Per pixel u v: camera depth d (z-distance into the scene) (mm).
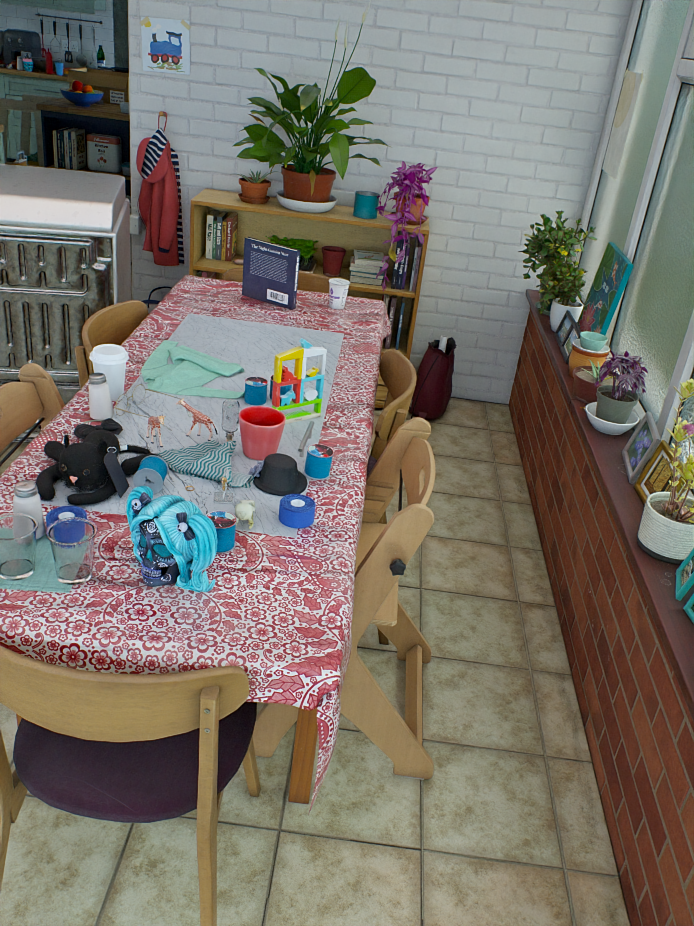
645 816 1805
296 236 3921
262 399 2151
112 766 1459
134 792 1425
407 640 2421
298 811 1964
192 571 1506
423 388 3895
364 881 1824
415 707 2202
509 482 3516
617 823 1965
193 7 3504
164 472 1724
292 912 1744
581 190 3734
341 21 3489
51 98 6166
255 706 1655
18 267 3003
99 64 7644
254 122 3702
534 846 1951
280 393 2171
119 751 1486
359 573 1799
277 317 2776
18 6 7580
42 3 7276
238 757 1533
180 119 3719
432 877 1851
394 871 1853
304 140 3513
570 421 2917
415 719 2164
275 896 1771
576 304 3417
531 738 2249
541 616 2727
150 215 3826
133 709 1234
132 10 3526
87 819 1883
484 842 1945
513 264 3915
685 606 1799
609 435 2574
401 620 2388
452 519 3202
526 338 3985
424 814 1996
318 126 3432
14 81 7333
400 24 3476
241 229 3925
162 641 1326
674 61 2729
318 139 3477
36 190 3048
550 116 3600
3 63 7681
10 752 2022
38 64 7347
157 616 1387
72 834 1846
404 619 2385
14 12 7606
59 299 3081
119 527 1602
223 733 1557
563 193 3746
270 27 3519
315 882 1809
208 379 2258
